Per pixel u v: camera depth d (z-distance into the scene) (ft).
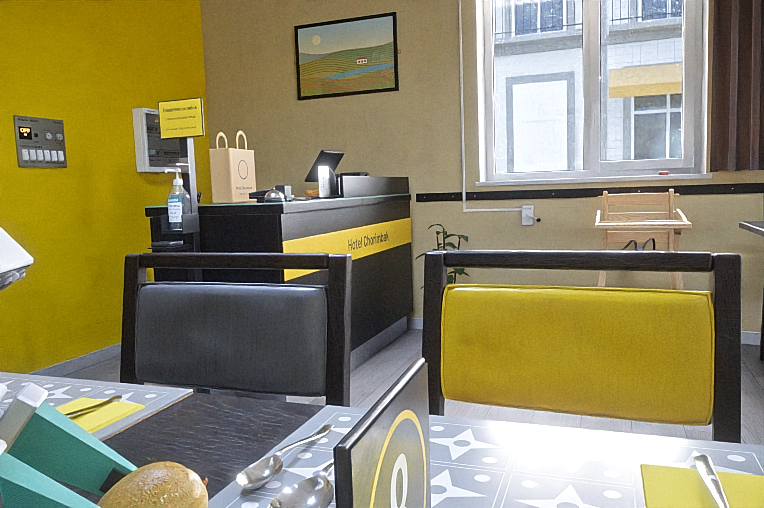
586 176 12.878
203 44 14.902
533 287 2.963
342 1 13.549
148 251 13.177
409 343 12.466
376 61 13.388
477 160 12.899
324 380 3.208
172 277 8.884
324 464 1.540
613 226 9.653
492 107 13.396
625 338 2.764
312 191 12.695
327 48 13.752
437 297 3.159
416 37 13.062
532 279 12.773
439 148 13.154
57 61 10.979
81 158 11.493
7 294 10.079
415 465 0.510
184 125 7.935
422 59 13.070
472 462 1.521
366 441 0.394
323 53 13.798
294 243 8.470
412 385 0.500
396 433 0.458
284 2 14.036
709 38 11.176
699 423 2.659
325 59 13.797
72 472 1.044
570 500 1.321
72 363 11.246
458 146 13.007
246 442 1.733
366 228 10.957
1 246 0.954
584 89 12.703
